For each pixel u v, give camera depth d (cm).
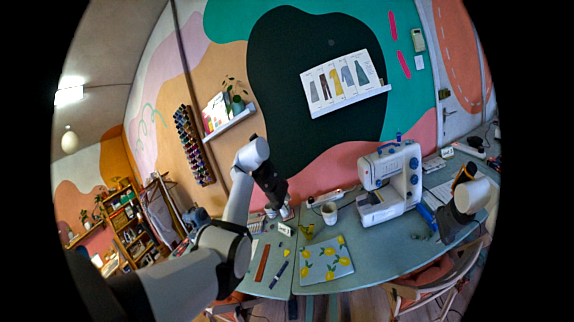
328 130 79.9
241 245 21.7
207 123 100.4
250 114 87.3
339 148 81.2
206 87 94.3
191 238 92.4
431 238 25.7
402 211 42.0
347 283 35.6
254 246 74.3
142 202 108.7
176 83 96.0
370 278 32.2
